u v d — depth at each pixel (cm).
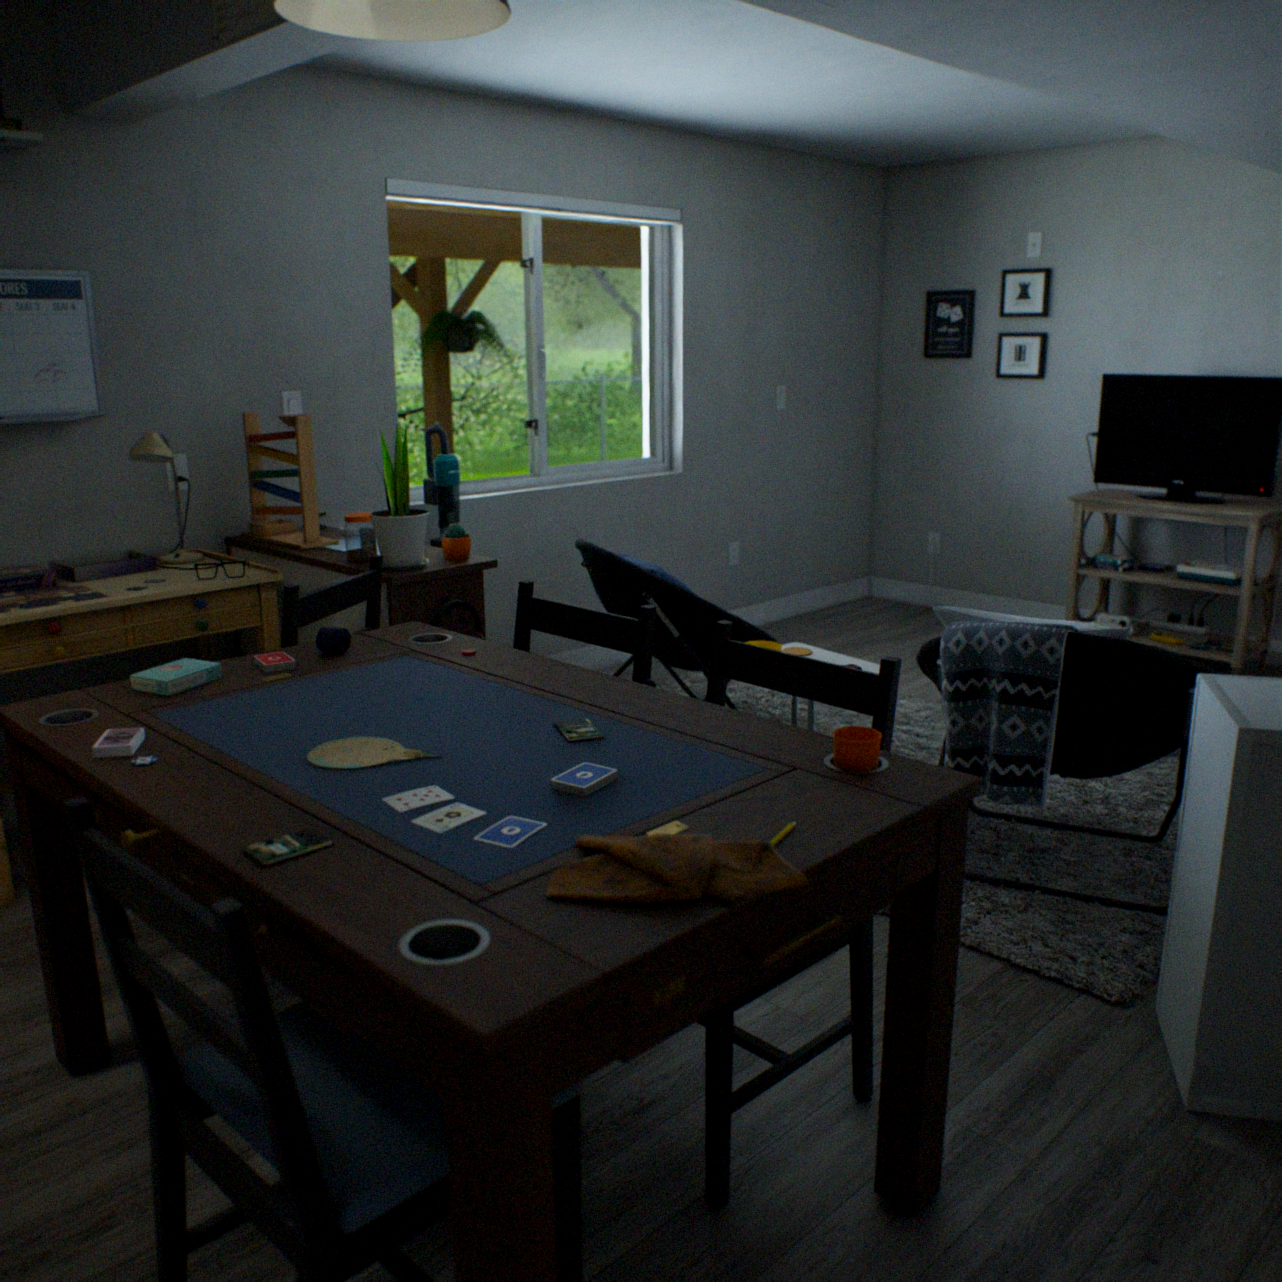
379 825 159.5
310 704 213.7
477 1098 115.8
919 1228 187.3
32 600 303.0
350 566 325.4
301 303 385.9
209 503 375.5
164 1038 151.8
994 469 590.3
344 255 393.9
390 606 313.4
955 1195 194.5
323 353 394.9
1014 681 276.2
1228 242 492.5
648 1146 207.6
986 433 589.7
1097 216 529.8
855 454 627.1
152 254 348.7
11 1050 236.1
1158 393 494.5
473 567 329.0
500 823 159.7
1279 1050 209.8
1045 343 558.3
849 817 161.1
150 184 344.5
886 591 649.0
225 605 329.1
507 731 198.0
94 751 186.0
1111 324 534.7
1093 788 370.7
